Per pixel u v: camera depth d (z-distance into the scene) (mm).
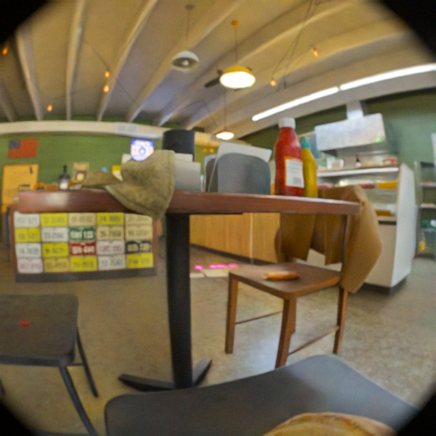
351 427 131
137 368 989
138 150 6369
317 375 339
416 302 1490
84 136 5640
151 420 244
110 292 2071
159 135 6326
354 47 2312
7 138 4454
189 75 4149
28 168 4956
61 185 2403
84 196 295
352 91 3950
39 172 5081
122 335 1307
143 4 1926
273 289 869
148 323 1512
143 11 1941
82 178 5713
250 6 2163
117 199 310
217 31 2769
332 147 4208
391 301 1635
